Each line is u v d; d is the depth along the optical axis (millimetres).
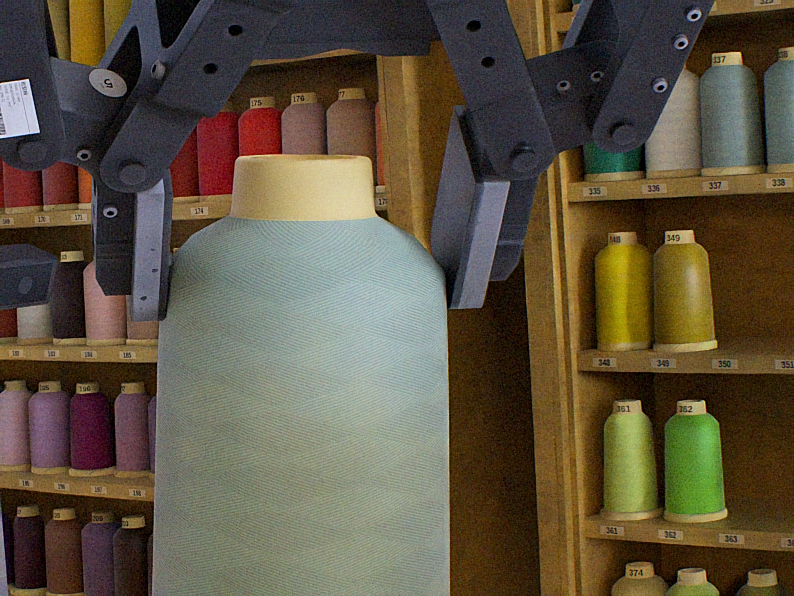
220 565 389
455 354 2080
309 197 391
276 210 392
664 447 2059
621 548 2018
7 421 2596
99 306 2436
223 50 343
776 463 1967
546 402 1937
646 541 1910
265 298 380
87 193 2435
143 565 2467
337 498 382
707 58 1982
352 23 349
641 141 374
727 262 1988
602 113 368
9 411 2595
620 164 1914
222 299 384
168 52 349
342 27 349
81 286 2485
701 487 1891
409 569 390
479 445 2108
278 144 2243
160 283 392
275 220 392
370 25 349
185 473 394
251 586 385
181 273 394
